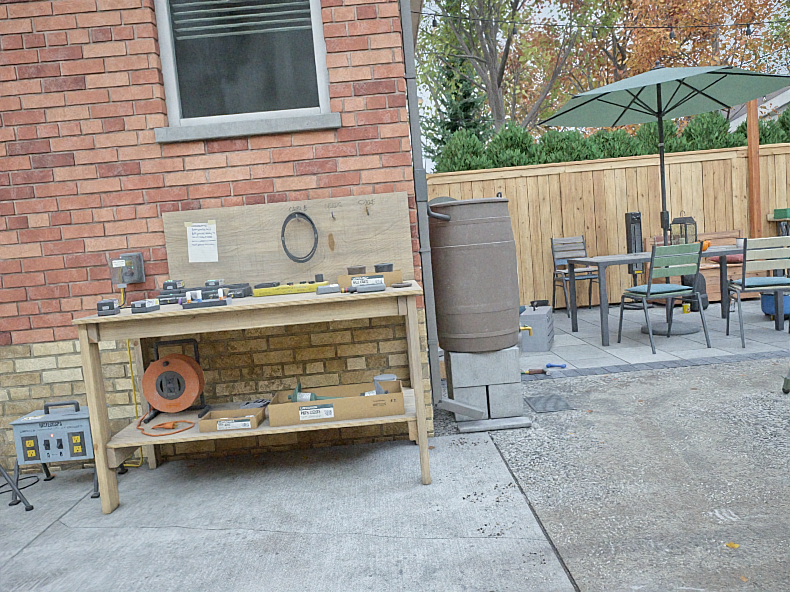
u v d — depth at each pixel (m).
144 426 2.832
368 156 3.098
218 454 3.224
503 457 2.862
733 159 7.506
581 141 8.533
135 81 3.044
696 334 5.373
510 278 3.396
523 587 1.794
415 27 6.314
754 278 4.844
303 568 2.011
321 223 3.090
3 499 2.872
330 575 1.953
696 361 4.381
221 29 4.181
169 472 3.044
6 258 3.115
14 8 3.003
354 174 3.103
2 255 3.113
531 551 1.991
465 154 8.488
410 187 3.114
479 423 3.298
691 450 2.726
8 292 3.130
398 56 3.054
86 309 3.151
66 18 3.012
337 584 1.897
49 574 2.120
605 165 7.489
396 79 3.070
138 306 2.533
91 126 3.060
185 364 2.893
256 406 2.953
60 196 3.096
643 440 2.903
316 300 2.501
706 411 3.255
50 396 3.186
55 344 3.158
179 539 2.299
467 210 3.317
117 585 2.007
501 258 3.349
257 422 2.649
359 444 3.215
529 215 7.547
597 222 7.567
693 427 3.019
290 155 3.089
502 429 3.258
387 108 3.082
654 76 4.965
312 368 3.192
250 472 2.944
